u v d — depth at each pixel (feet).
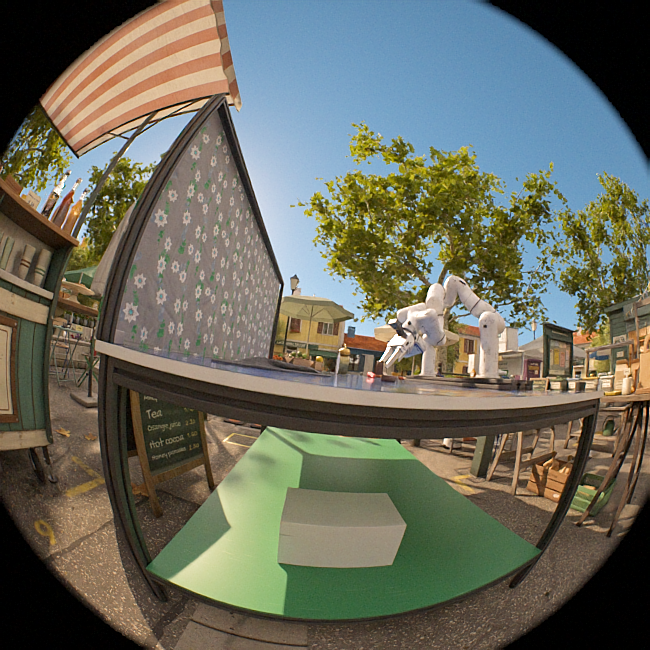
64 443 2.427
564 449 5.263
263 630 0.757
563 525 1.381
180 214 1.792
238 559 1.407
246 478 3.262
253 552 1.575
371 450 5.612
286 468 3.973
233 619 0.826
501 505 3.191
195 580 0.916
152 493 2.335
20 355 1.088
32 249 1.144
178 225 1.814
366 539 1.570
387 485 3.572
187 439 3.548
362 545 1.556
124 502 0.910
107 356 1.064
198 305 2.533
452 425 1.098
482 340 3.182
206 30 0.821
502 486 4.087
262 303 5.593
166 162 1.258
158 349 1.803
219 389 1.054
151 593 0.648
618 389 1.684
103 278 5.739
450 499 2.862
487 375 2.989
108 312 1.051
